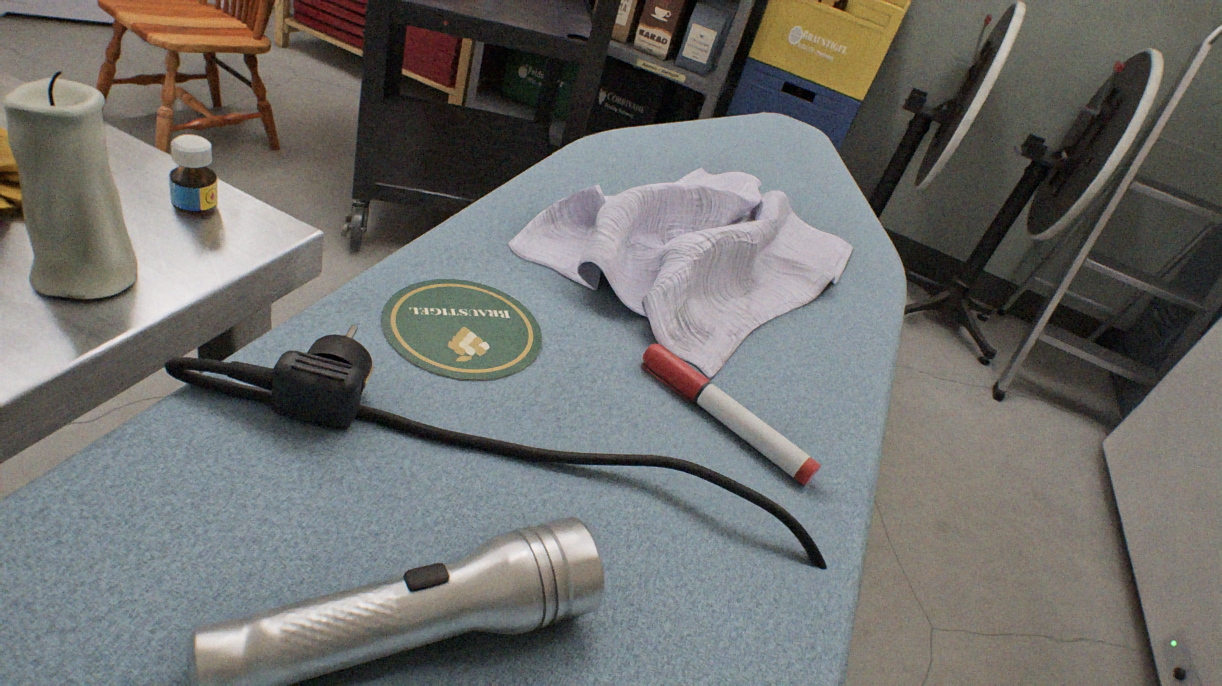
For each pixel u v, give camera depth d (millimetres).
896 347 632
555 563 321
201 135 2348
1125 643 1637
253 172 2253
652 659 344
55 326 409
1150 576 1701
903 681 1415
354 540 353
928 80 2571
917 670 1443
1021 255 2714
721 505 432
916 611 1560
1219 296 2103
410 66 2877
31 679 272
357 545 352
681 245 571
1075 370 2609
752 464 467
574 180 721
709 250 580
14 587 296
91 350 402
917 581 1628
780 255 703
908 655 1465
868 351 611
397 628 295
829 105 2443
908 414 2128
